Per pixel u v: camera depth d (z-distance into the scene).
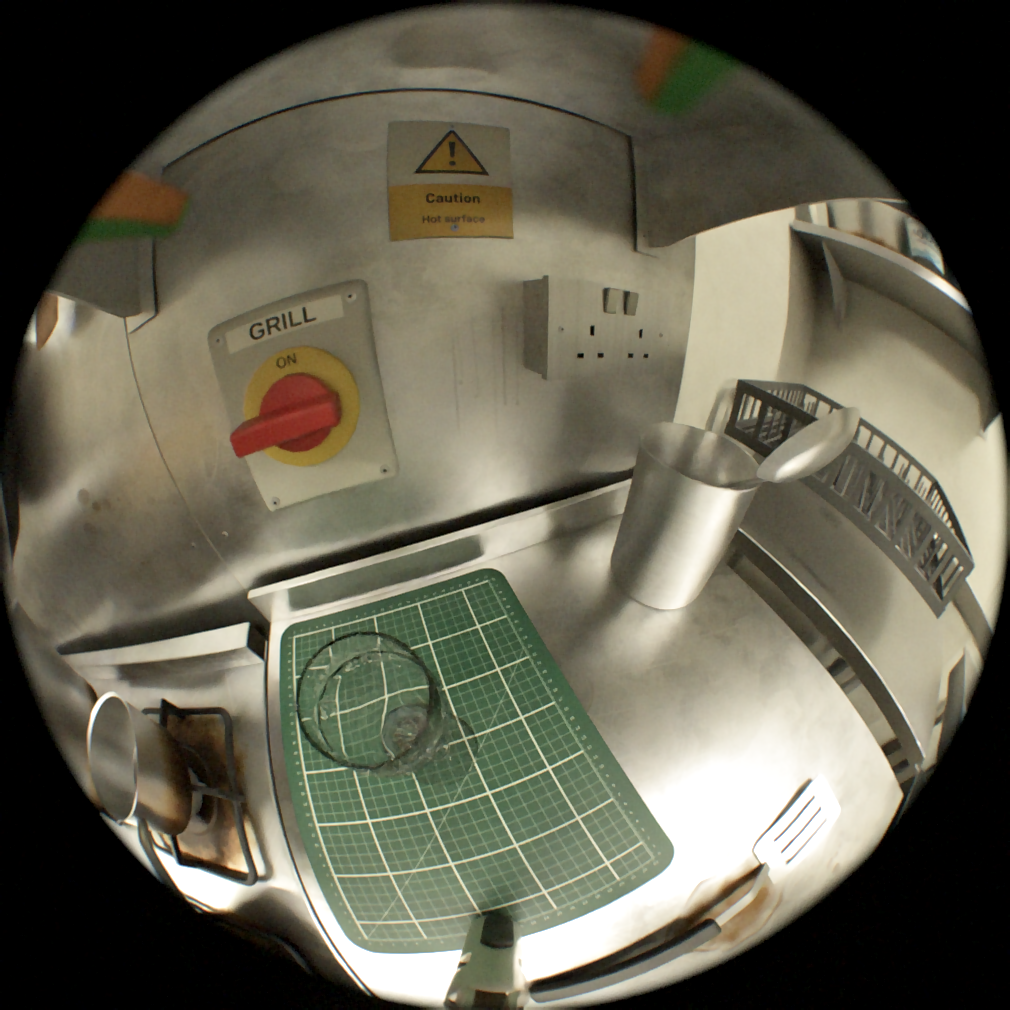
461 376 0.247
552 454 0.338
